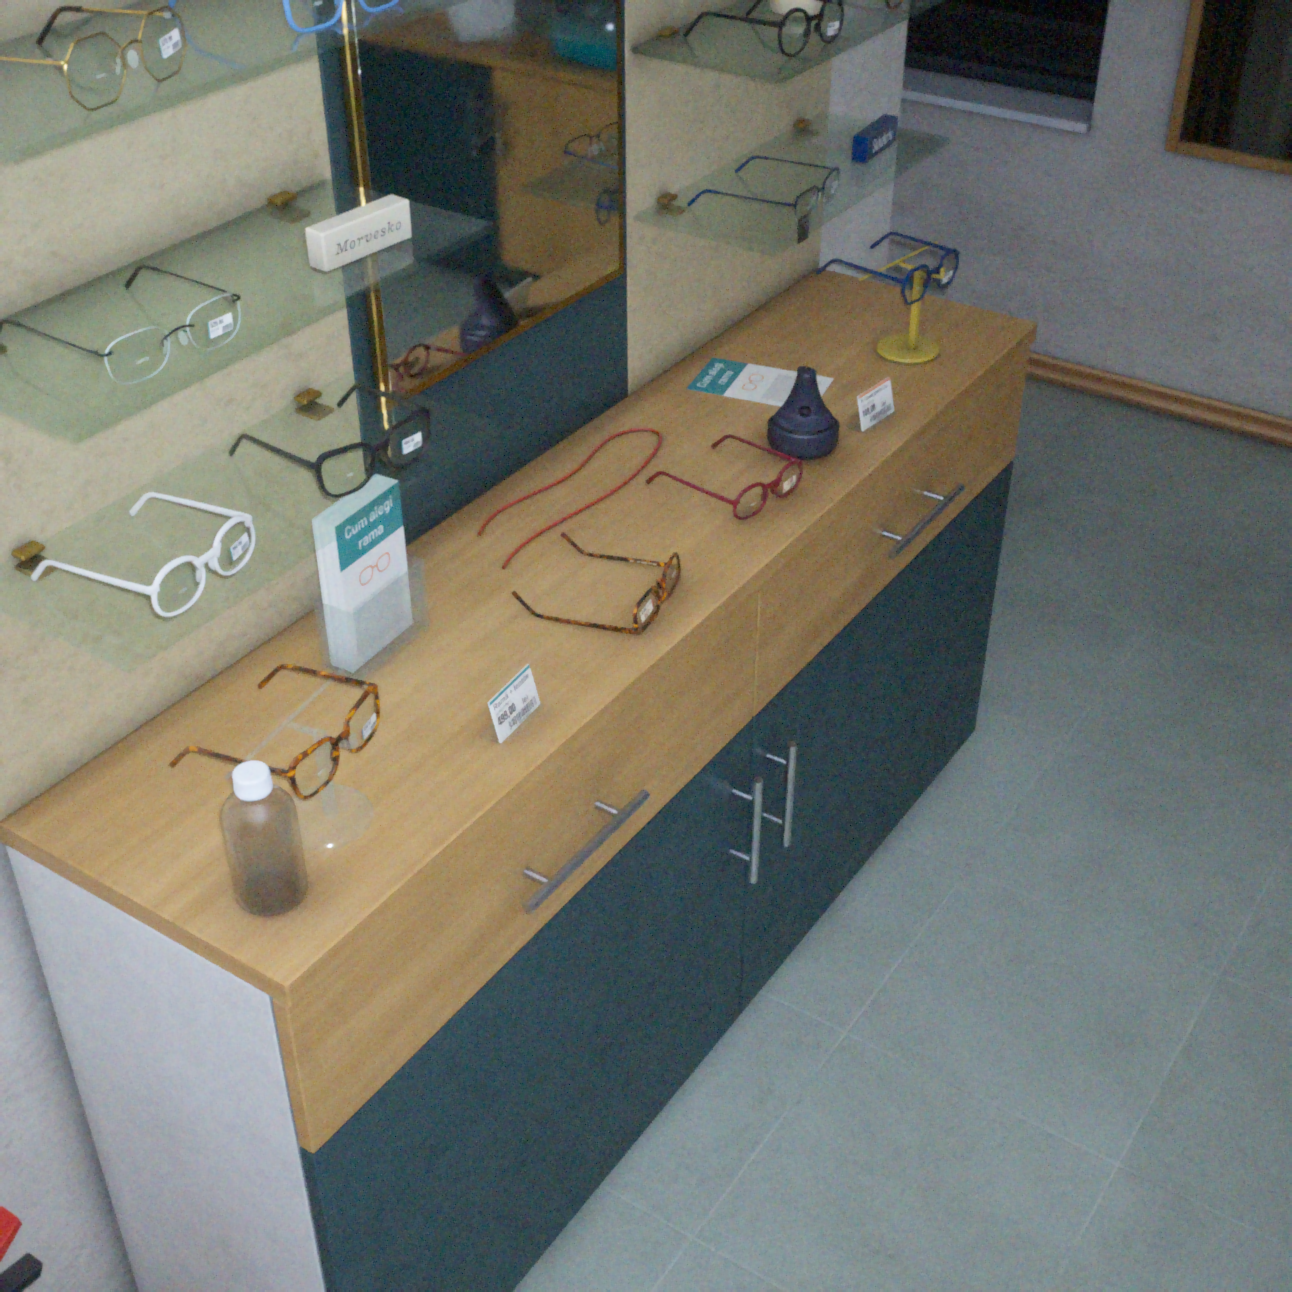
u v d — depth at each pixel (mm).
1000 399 2345
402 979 1502
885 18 2470
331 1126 1482
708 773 1921
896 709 2406
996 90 3841
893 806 2542
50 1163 1739
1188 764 2850
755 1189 2157
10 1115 1665
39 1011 1651
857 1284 2045
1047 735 2915
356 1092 1499
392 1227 1639
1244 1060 2328
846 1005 2411
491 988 1650
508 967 1665
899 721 2435
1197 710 2971
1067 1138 2221
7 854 1547
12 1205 1711
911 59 3976
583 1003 1841
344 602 1628
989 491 2436
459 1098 1669
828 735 2208
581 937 1782
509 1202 1848
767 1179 2169
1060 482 3625
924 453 2166
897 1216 2124
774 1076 2306
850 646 2169
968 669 2636
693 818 1927
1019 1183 2164
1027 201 3835
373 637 1690
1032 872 2635
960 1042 2355
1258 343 3693
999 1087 2290
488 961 1626
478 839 1534
